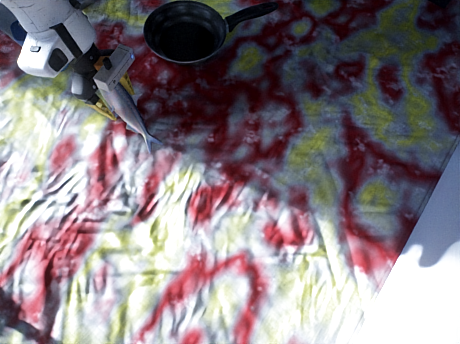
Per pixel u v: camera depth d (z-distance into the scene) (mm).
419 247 438
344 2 693
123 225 465
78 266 438
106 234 458
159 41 607
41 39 355
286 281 446
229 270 448
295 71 605
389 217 495
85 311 416
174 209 479
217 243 462
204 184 499
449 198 457
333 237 476
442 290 339
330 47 636
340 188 510
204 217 477
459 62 640
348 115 570
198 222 473
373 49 641
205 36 623
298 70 606
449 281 339
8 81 556
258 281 444
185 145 525
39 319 409
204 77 586
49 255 441
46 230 455
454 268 346
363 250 471
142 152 515
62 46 361
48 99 546
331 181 514
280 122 555
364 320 432
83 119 534
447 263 363
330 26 660
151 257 449
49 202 472
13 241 446
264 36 637
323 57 623
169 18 623
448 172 515
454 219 410
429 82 613
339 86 596
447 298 325
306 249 466
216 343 410
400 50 644
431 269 381
